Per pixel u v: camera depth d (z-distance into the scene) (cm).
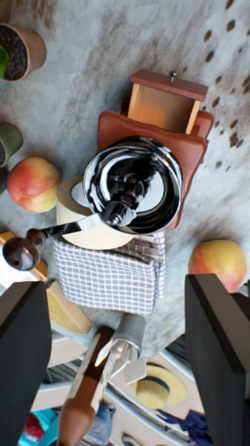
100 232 38.3
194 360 6.8
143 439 216.9
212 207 44.2
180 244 49.4
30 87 42.4
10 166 51.0
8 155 43.4
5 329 5.4
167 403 178.1
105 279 49.3
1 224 59.4
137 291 49.3
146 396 164.5
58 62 39.5
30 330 6.5
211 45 33.5
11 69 36.2
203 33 33.2
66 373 268.2
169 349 207.5
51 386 189.3
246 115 36.3
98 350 62.2
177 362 159.1
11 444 5.3
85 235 38.7
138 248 45.5
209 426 5.6
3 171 50.3
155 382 165.6
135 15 34.1
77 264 49.4
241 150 38.7
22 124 46.0
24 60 35.2
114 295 51.0
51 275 63.3
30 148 48.0
